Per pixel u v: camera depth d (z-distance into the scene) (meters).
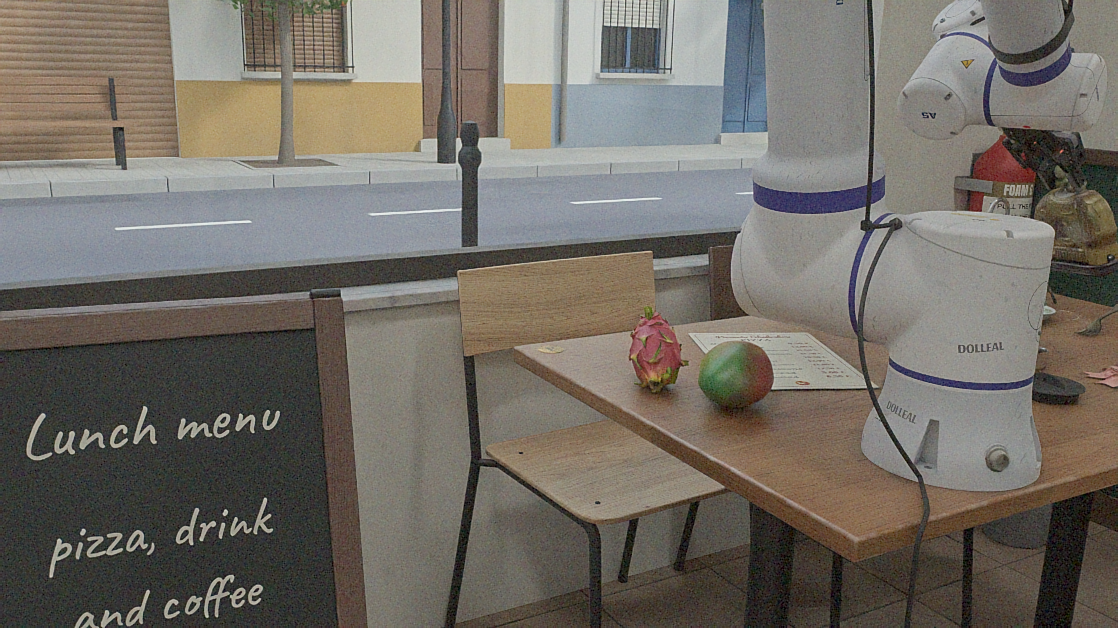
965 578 2.203
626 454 1.964
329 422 1.373
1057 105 1.298
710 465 1.188
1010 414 1.113
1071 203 1.564
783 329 1.760
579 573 2.343
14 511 1.239
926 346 1.118
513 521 2.214
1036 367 1.551
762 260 1.244
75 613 1.262
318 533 1.373
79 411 1.267
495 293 1.964
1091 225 1.545
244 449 1.339
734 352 1.321
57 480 1.257
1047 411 1.373
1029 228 1.084
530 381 2.152
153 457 1.298
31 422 1.247
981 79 1.356
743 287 1.273
